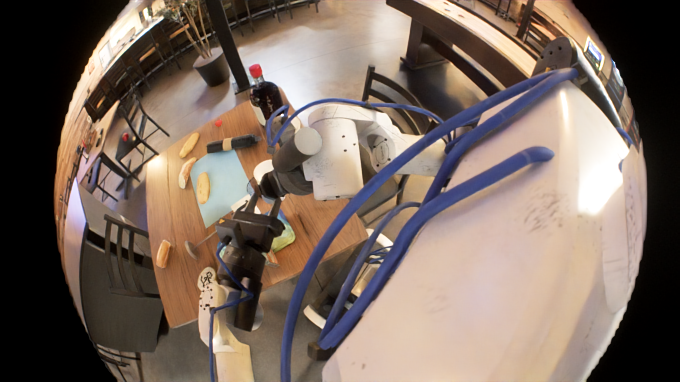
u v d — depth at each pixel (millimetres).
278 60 2223
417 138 350
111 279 496
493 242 62
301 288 118
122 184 1609
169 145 1787
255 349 1121
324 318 1060
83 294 318
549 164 61
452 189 82
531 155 63
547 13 2197
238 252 389
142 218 1471
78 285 294
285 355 109
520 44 1212
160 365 948
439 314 58
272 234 463
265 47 2395
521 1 2518
